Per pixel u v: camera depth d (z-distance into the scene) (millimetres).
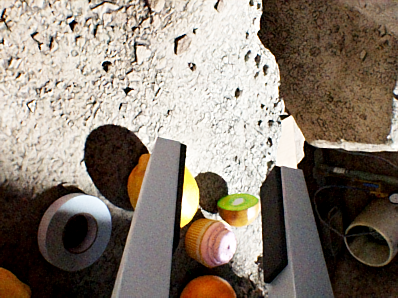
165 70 583
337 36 1399
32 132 471
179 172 134
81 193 516
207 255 622
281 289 128
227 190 698
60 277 514
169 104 595
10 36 443
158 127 587
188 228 649
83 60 501
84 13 494
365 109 1339
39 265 495
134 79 551
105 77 523
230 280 732
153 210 123
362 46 1360
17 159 463
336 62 1397
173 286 644
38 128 475
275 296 130
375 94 1316
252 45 693
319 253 130
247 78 698
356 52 1367
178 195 130
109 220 533
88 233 529
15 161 462
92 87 514
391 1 1292
